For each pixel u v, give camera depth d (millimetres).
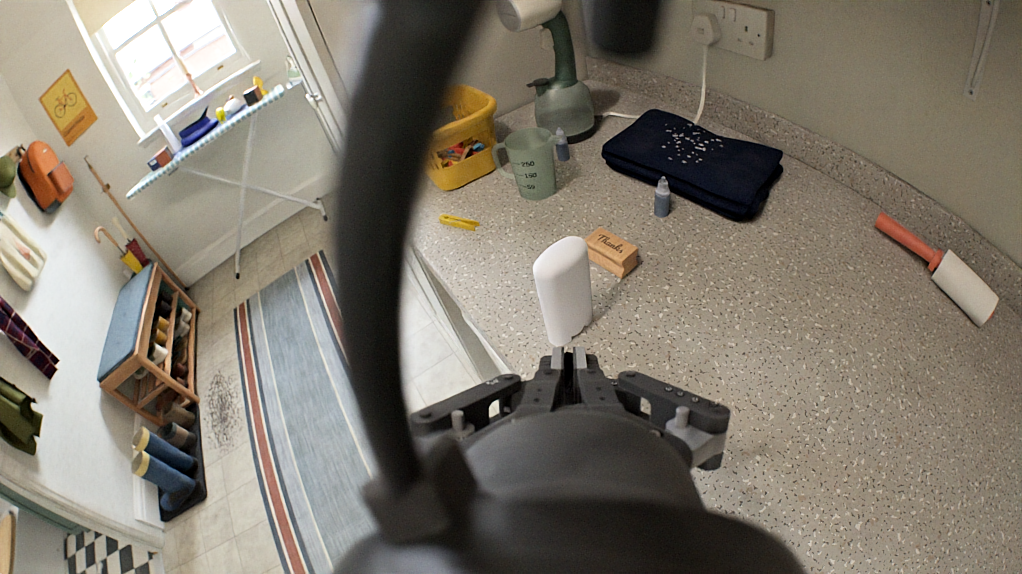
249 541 1154
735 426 318
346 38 580
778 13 423
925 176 342
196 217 2264
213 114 1978
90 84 1344
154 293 1728
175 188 2068
